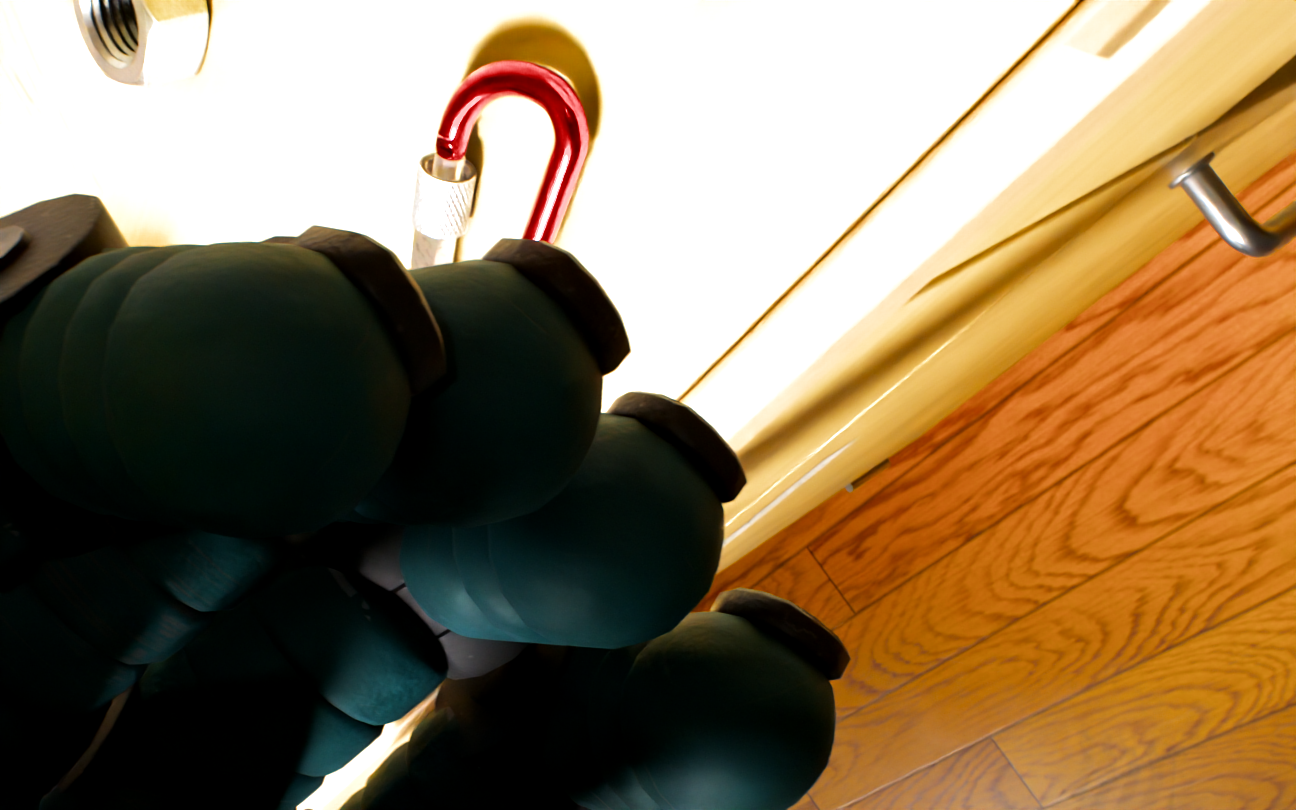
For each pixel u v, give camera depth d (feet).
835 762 4.615
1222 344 3.230
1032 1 0.632
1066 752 3.977
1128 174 1.164
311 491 0.185
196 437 0.178
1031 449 3.669
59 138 1.255
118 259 0.201
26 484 0.218
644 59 0.789
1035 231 1.072
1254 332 3.171
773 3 0.720
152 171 1.174
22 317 0.202
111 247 0.214
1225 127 1.324
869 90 0.704
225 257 0.184
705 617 0.302
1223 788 3.685
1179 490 3.440
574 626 0.271
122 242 0.218
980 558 3.912
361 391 0.182
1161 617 3.609
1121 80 0.625
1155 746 3.774
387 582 0.305
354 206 1.013
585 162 0.849
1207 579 3.483
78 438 0.193
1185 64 0.801
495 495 0.228
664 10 0.767
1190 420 3.352
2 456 0.214
